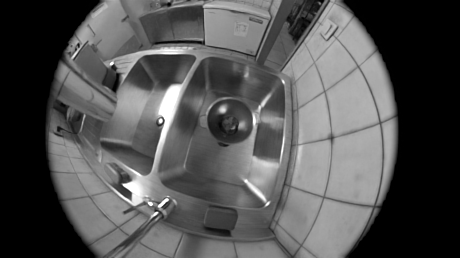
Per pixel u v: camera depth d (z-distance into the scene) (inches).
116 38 23.76
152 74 21.91
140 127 22.35
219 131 22.51
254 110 25.22
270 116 19.20
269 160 15.48
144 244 3.65
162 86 25.26
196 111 21.76
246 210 10.86
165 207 8.19
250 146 23.18
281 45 72.03
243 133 21.37
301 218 6.59
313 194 6.83
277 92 17.92
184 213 10.27
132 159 14.63
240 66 16.68
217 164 21.88
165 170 13.22
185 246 5.63
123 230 3.62
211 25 43.26
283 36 79.88
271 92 19.87
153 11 28.40
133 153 18.15
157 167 11.35
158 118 23.18
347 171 3.86
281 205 10.93
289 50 71.48
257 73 17.10
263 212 10.83
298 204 8.16
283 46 72.08
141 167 13.44
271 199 11.32
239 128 22.83
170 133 13.02
